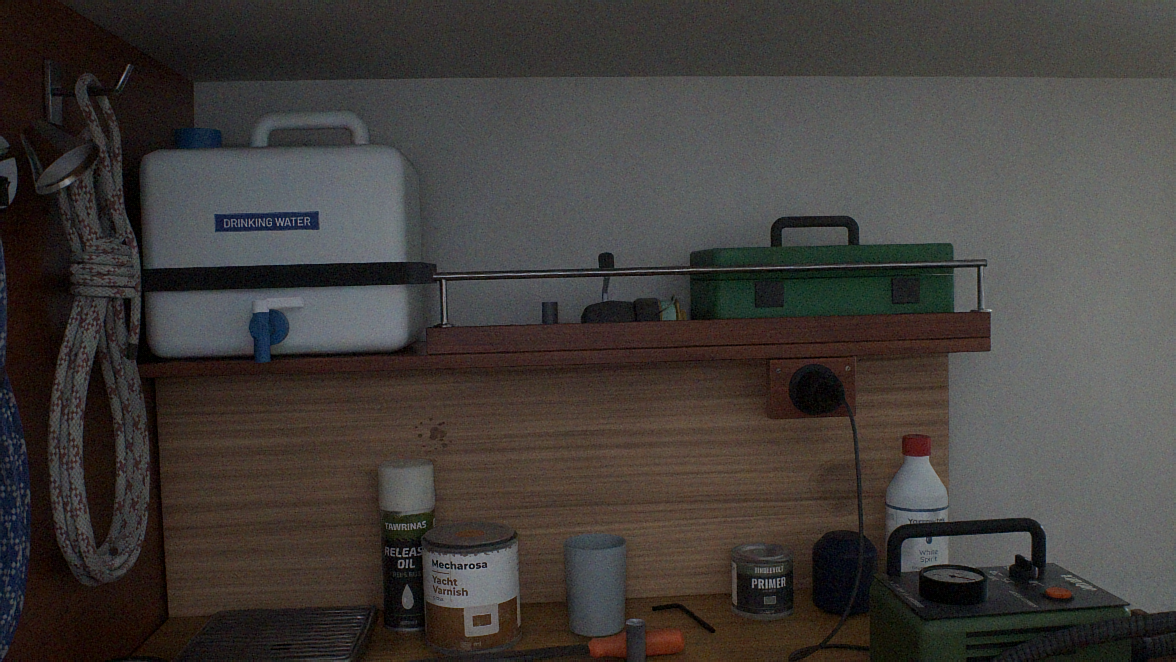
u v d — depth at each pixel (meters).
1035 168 1.371
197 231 1.070
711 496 1.227
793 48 1.199
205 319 1.075
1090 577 1.359
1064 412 1.370
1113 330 1.371
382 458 1.196
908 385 1.238
